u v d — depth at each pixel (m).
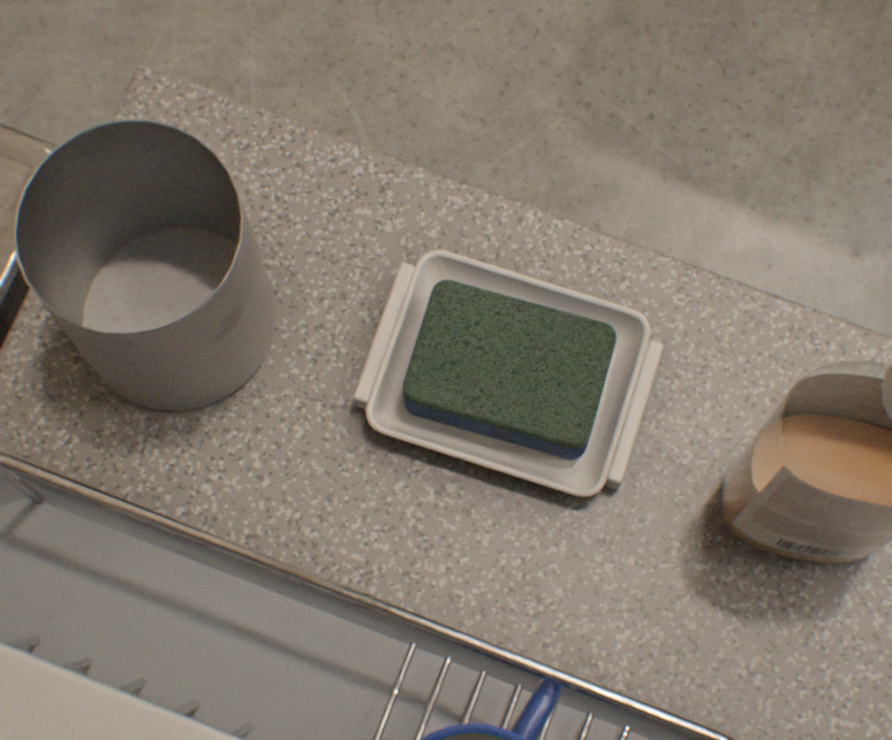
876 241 1.789
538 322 0.775
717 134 1.821
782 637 0.772
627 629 0.772
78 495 0.672
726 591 0.777
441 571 0.778
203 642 0.764
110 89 1.827
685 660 0.768
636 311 0.795
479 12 1.858
